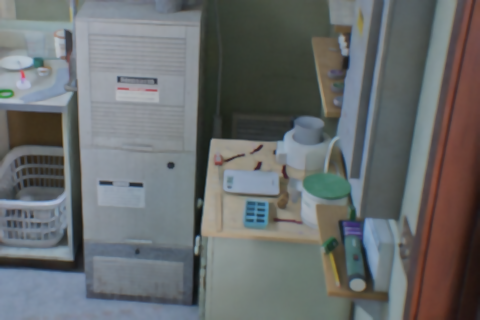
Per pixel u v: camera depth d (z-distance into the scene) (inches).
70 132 134.77
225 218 101.59
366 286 80.88
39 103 129.01
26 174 163.48
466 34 58.60
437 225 65.25
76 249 146.11
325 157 112.47
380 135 73.78
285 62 147.07
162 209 129.97
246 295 103.11
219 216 101.64
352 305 103.51
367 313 84.59
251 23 144.52
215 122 151.54
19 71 140.93
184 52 117.83
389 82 71.45
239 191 106.21
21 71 134.65
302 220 101.37
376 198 76.68
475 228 64.65
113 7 121.54
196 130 123.59
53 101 129.65
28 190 161.91
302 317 103.57
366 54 72.89
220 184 109.18
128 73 120.05
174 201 129.05
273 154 115.45
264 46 146.16
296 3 142.02
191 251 132.92
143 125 123.89
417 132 71.68
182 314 136.01
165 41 117.09
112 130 124.64
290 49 145.86
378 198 76.65
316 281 100.92
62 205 143.79
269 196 106.47
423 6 68.20
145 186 128.43
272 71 148.12
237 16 144.24
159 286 136.90
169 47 117.73
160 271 135.21
